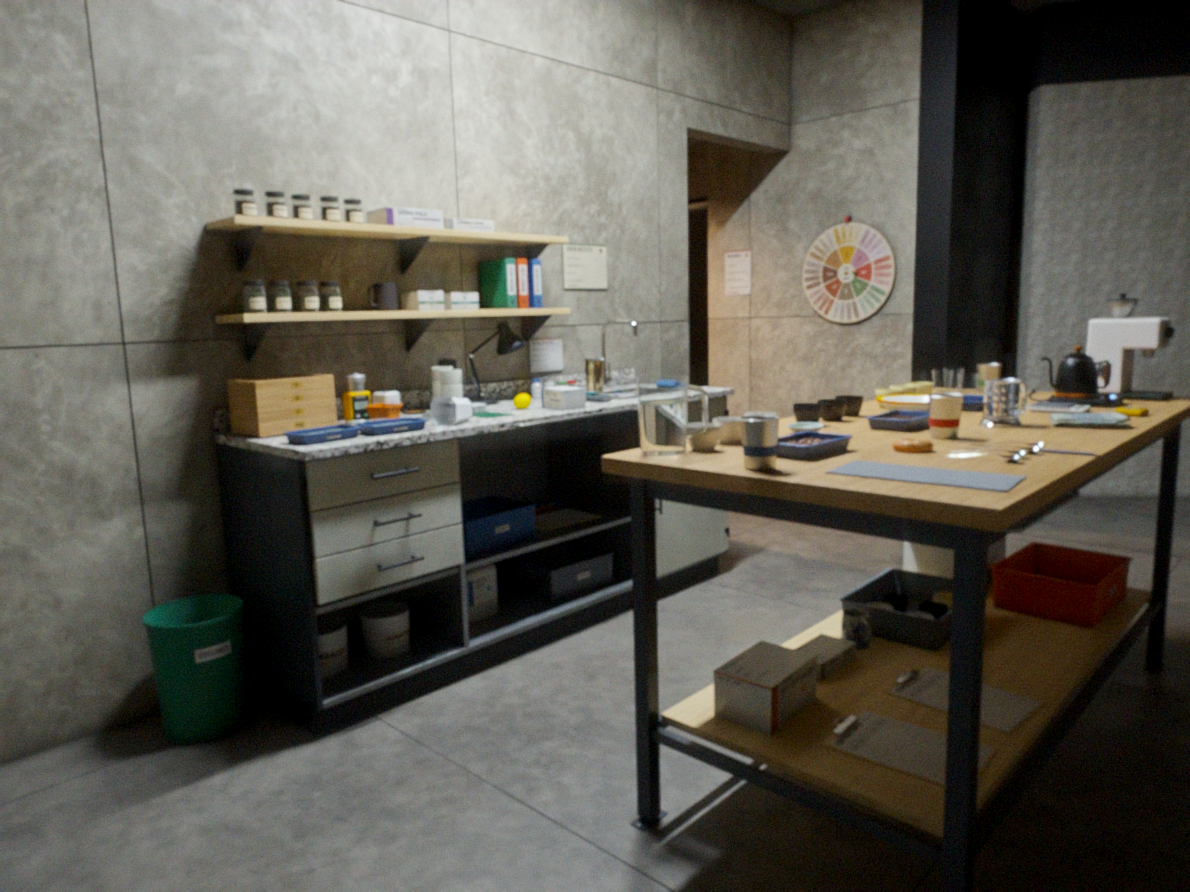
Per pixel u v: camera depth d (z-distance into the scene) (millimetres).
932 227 4753
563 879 1894
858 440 2087
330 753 2480
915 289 4866
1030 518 1648
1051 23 5071
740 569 4134
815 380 5394
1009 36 5103
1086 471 1717
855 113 4983
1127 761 2310
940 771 1771
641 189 4313
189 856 2016
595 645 3234
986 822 1640
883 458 1827
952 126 4608
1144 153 5096
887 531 1547
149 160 2620
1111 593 2636
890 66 4803
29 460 2454
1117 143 5111
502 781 2303
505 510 3352
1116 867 1879
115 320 2588
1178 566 3980
